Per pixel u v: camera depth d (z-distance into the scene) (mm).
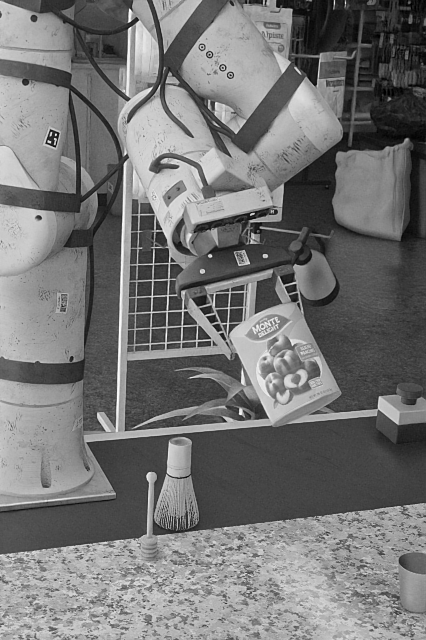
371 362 4337
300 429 1734
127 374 4062
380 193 6281
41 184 1294
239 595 1261
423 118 6717
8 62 1241
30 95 1255
